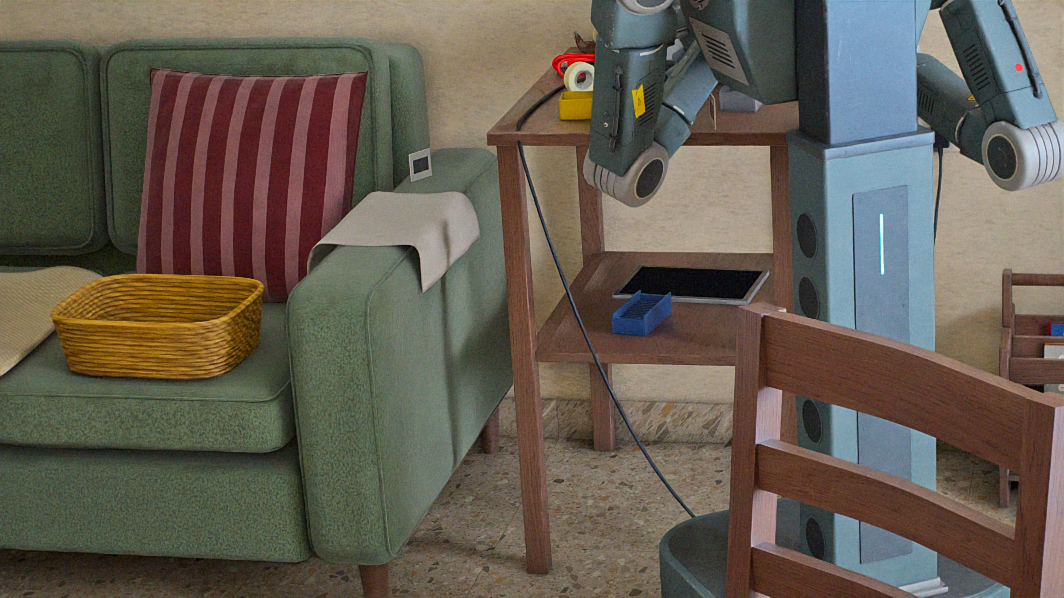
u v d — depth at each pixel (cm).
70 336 374.4
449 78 435.6
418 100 427.5
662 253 430.5
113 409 372.7
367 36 436.7
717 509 417.1
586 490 428.9
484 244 417.2
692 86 330.1
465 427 406.9
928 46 412.4
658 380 445.9
